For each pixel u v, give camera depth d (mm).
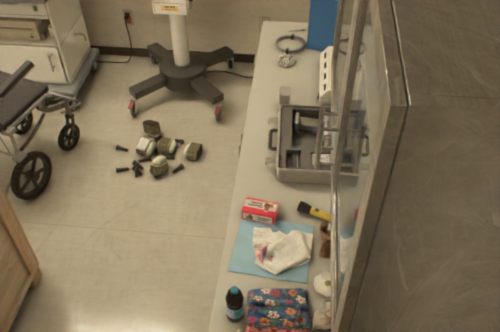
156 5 3405
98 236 3088
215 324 1761
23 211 3225
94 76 4199
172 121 3809
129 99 3990
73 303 2781
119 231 3113
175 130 3740
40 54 3627
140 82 3810
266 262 1906
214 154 3566
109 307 2763
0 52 3651
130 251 3012
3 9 3430
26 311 2750
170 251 3011
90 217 3189
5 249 2544
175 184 3375
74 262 2962
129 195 3311
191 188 3350
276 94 2632
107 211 3221
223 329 1749
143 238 3076
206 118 3830
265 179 2225
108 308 2759
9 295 2614
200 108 3911
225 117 3837
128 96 4016
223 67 4276
